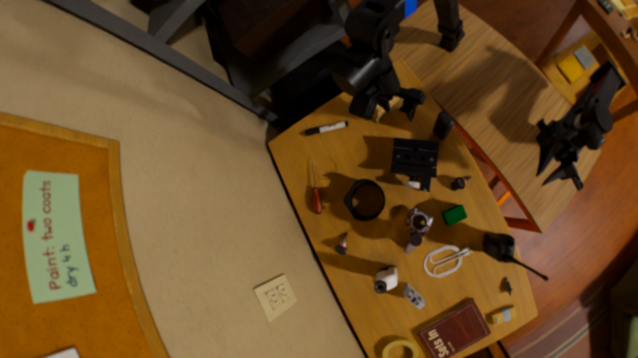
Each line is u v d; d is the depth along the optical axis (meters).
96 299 0.136
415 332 0.512
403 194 0.571
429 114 0.565
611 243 0.707
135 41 0.323
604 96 0.234
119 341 0.133
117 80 0.282
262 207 0.552
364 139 0.623
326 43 0.622
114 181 0.215
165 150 0.345
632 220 0.612
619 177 0.715
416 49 0.671
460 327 0.459
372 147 0.613
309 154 0.678
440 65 0.638
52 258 0.106
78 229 0.148
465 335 0.450
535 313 0.390
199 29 0.704
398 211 0.571
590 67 0.690
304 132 0.692
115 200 0.207
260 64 0.656
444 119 0.444
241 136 0.636
